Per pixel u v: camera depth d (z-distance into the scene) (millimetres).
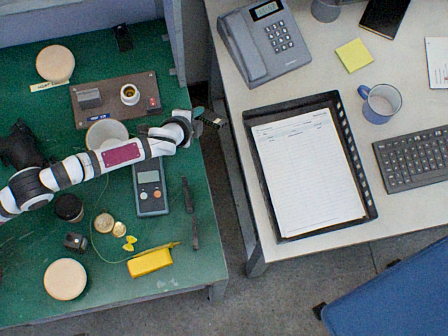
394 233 1759
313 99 1812
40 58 1794
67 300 1690
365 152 1815
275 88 1858
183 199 1762
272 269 2476
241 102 1846
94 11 1786
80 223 1741
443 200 1784
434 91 1864
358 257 2493
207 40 2224
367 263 2488
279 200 1769
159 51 1870
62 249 1723
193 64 2382
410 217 1770
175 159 1790
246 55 1799
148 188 1737
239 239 2503
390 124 1837
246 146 1813
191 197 1764
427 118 1843
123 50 1854
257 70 1807
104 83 1830
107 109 1810
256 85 1841
